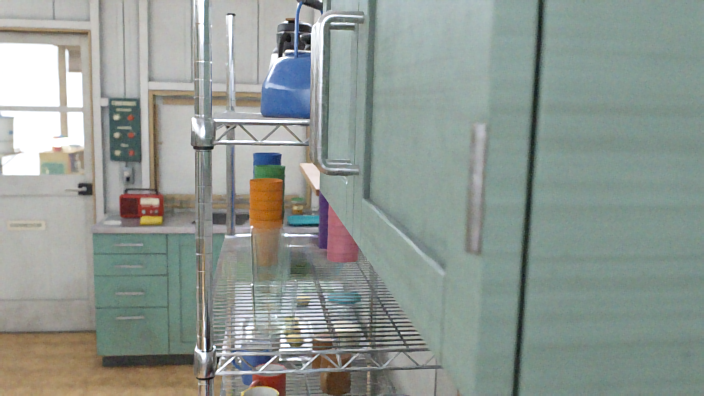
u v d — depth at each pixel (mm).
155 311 3894
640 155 246
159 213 4079
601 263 251
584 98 240
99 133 4259
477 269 248
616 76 240
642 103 243
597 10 235
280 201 1474
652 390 263
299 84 1125
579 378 257
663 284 256
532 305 250
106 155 4335
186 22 4278
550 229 246
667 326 259
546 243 246
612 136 244
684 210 253
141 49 4217
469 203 245
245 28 4336
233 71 1743
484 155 240
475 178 242
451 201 283
